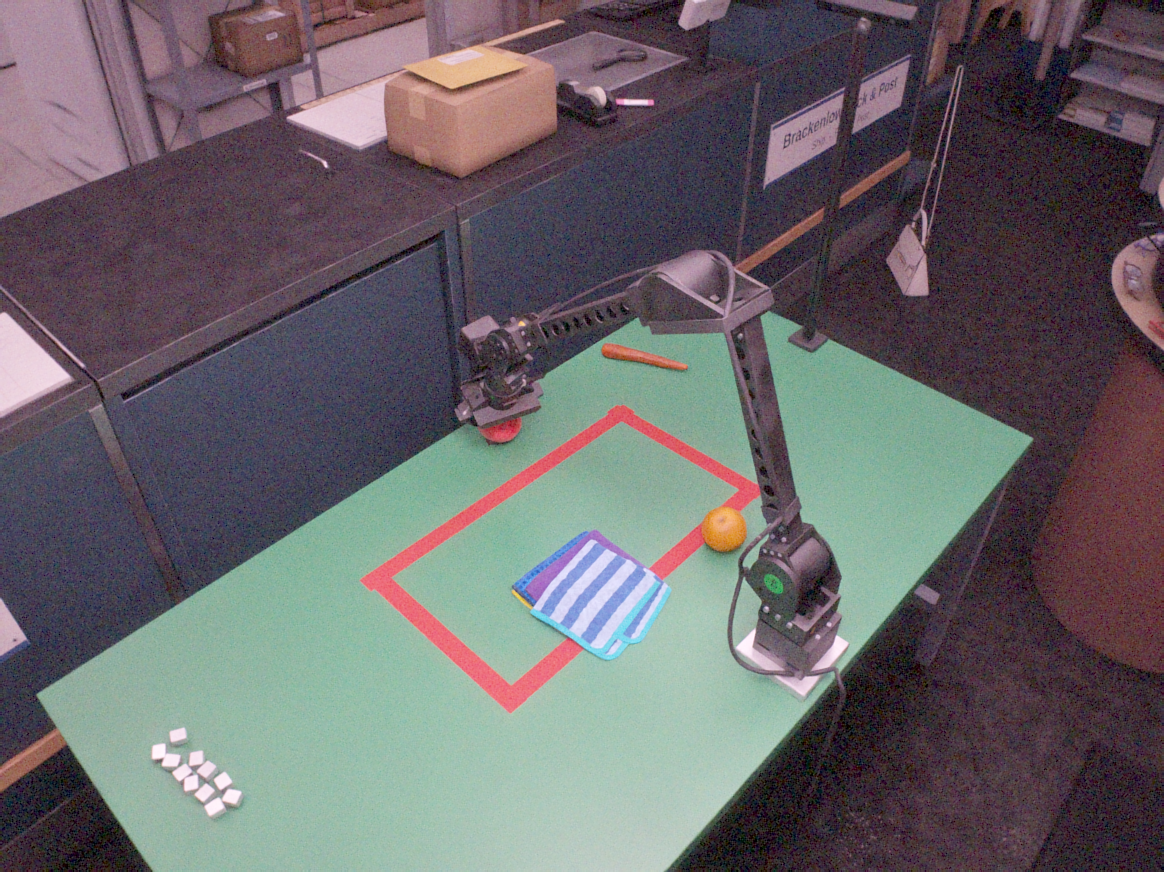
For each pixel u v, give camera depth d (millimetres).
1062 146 4407
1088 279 3433
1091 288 3383
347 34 5451
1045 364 3006
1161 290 1747
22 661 1455
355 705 1221
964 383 2921
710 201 2517
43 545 1400
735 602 1224
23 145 4342
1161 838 1757
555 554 1402
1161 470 1815
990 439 1649
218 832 1077
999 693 2041
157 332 1455
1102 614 2071
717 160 2451
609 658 1283
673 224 2423
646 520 1490
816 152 2870
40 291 1551
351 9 5422
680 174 2343
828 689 1264
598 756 1170
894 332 3134
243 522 1757
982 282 3396
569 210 2063
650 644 1305
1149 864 1717
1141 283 1799
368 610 1344
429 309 1901
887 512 1507
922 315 3217
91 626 1539
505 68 1884
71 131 3845
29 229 1725
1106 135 4463
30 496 1347
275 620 1326
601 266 2256
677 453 1612
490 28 4746
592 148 2027
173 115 3649
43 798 1608
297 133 2062
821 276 1758
